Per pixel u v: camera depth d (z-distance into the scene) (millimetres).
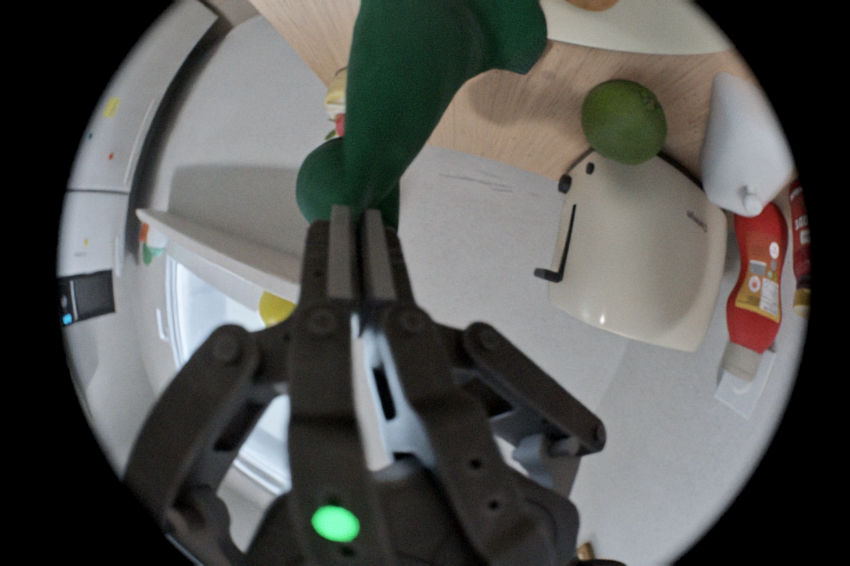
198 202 406
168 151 415
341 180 74
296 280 242
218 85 372
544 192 344
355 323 64
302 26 87
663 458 141
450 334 57
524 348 370
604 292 151
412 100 57
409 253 371
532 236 353
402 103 56
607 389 362
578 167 207
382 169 66
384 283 54
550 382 52
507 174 347
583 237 181
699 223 114
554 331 363
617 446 254
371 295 50
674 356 220
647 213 130
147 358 565
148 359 563
